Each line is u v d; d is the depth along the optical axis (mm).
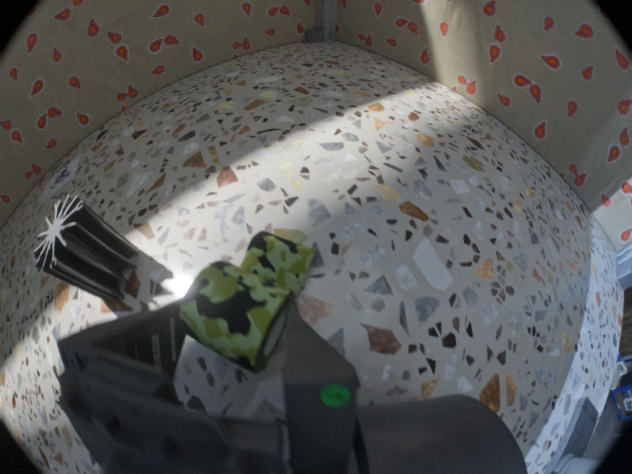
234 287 113
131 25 206
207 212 199
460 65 312
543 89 207
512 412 109
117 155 250
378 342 148
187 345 142
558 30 113
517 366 129
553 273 171
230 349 102
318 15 426
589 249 187
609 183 167
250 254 168
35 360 100
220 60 397
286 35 440
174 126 274
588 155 190
